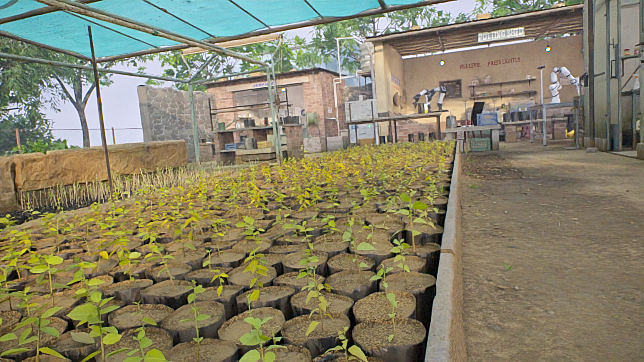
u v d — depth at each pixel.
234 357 0.674
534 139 9.551
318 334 0.713
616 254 1.549
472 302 1.216
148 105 10.292
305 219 1.730
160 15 6.077
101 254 1.208
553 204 2.498
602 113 5.464
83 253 1.438
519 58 12.350
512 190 3.092
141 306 0.923
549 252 1.637
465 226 2.117
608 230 1.863
